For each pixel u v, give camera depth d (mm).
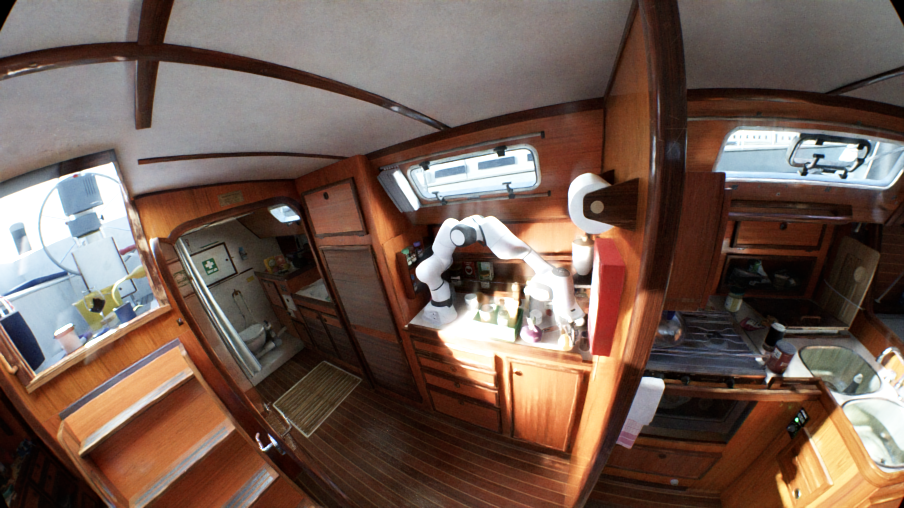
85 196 821
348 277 1437
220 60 236
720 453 664
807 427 383
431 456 1391
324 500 1149
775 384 485
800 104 324
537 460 1248
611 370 517
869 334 343
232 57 241
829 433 288
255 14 190
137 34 126
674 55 190
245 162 784
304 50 288
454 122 787
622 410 408
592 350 572
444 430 1558
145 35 132
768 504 415
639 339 342
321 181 1228
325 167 1170
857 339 401
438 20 282
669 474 819
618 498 928
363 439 1557
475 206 1156
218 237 2245
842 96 225
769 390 471
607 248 555
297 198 1379
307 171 1225
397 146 985
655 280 300
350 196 1146
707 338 746
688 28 252
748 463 608
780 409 492
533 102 646
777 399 451
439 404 1530
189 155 523
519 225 1258
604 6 245
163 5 115
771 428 524
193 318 461
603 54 377
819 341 514
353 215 1191
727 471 672
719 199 315
